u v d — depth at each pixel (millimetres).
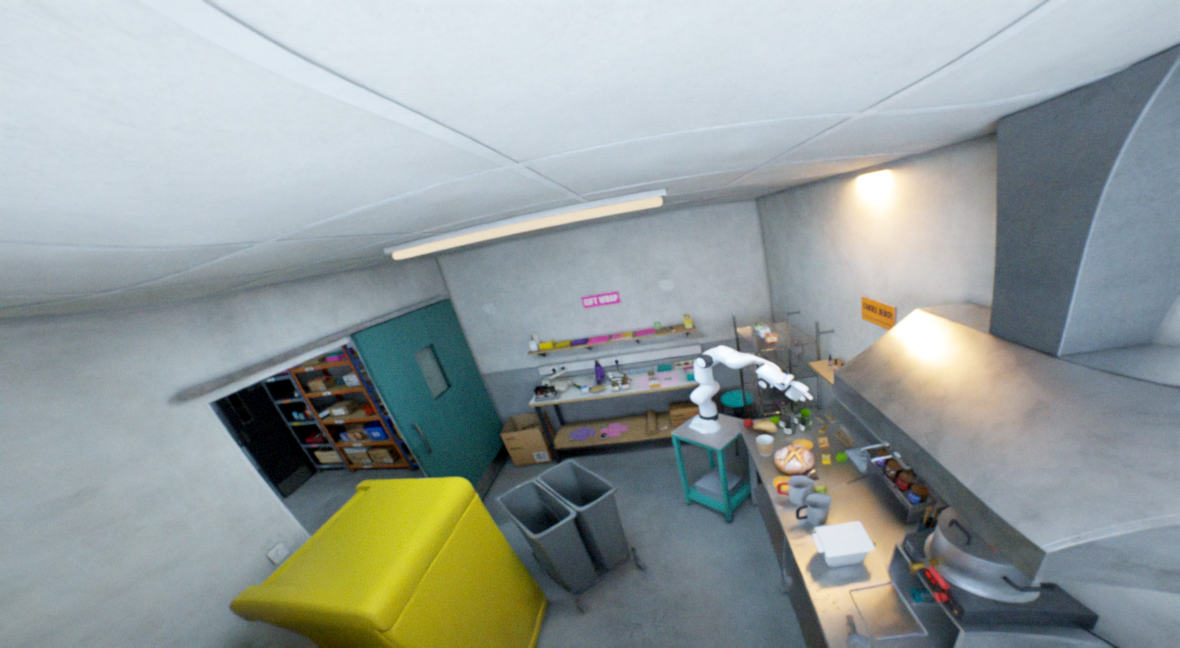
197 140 235
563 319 3639
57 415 963
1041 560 434
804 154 941
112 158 239
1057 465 485
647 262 3380
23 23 149
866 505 1476
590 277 3466
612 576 2226
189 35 153
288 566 1223
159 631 1064
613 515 2063
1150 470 422
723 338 3604
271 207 462
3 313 861
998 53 323
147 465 1094
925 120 591
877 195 1415
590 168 756
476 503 1717
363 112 271
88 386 1015
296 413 3938
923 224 1181
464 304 3646
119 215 339
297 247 875
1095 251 526
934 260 1174
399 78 233
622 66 291
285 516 1527
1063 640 732
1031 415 570
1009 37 290
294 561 1252
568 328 3670
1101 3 284
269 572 1365
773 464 1928
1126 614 734
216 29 149
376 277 2623
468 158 500
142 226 383
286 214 526
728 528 2468
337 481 3898
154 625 1057
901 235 1333
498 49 225
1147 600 698
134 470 1065
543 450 3693
